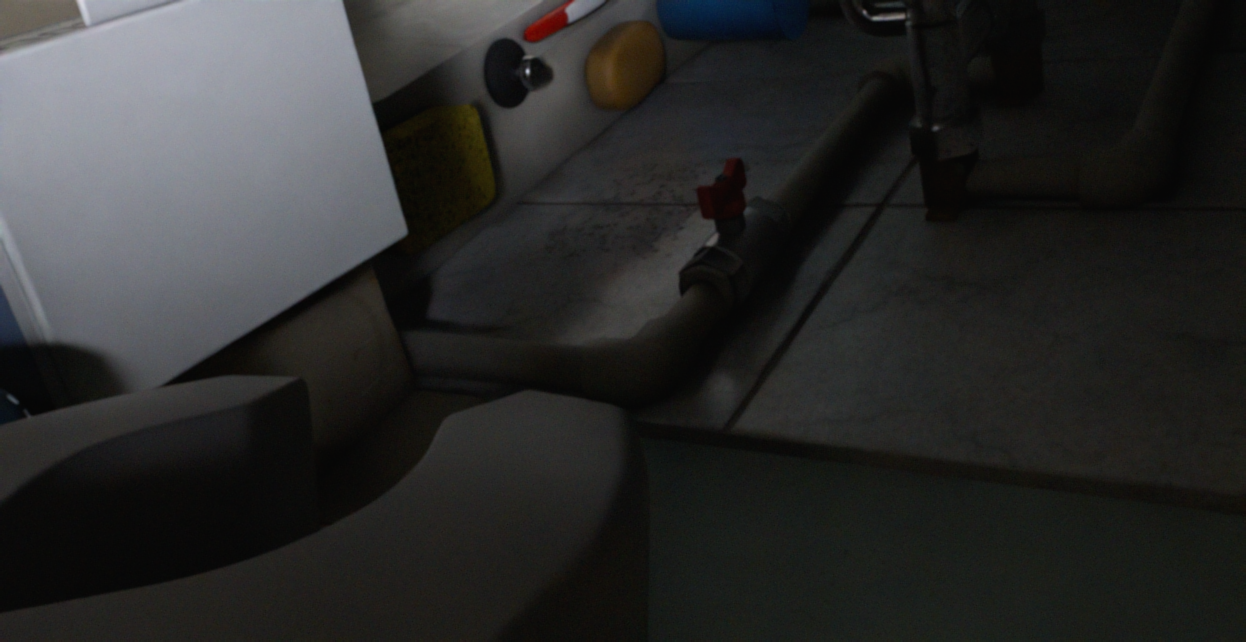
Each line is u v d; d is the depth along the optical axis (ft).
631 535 0.379
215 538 0.480
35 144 0.996
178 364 1.131
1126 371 1.459
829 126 2.218
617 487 0.396
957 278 1.755
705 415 1.594
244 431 0.488
